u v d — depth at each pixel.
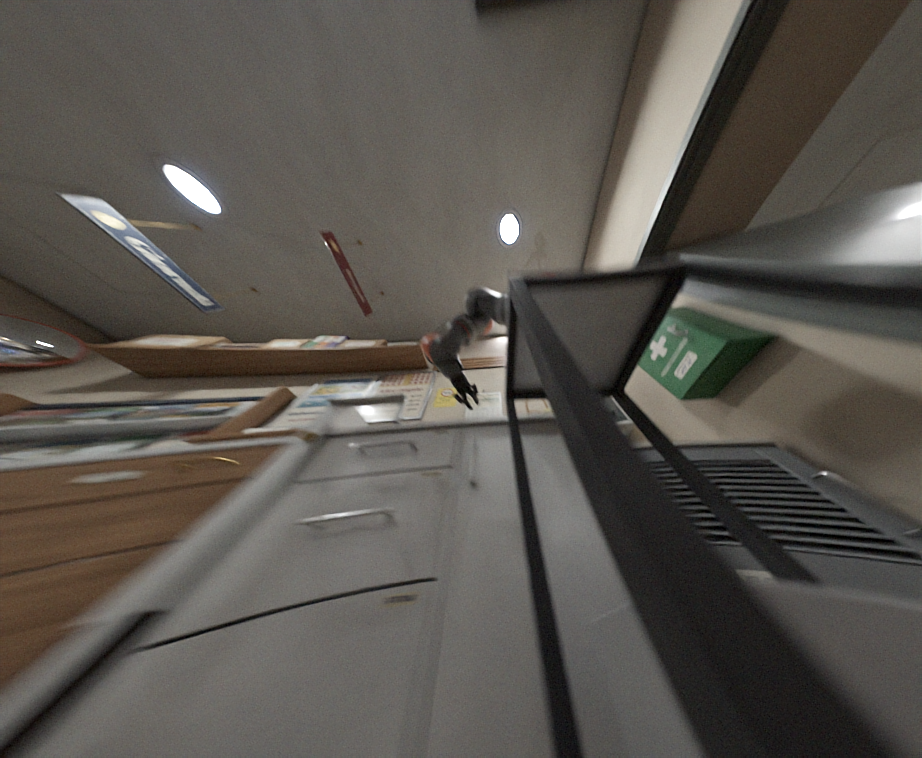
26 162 2.105
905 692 0.118
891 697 0.116
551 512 0.531
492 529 0.510
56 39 1.812
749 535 0.414
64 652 0.431
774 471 0.900
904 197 1.301
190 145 1.964
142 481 0.765
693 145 1.277
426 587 0.446
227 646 0.436
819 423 0.840
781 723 0.063
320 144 1.901
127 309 2.655
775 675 0.068
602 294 0.548
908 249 0.873
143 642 0.461
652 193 1.481
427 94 1.774
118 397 2.054
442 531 0.518
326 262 2.318
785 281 0.364
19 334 2.347
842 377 0.797
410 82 1.753
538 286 0.503
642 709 0.211
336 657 0.403
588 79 1.785
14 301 2.541
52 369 2.390
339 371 2.257
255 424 1.679
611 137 1.926
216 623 0.459
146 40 1.768
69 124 1.980
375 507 0.572
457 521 0.529
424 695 0.367
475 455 0.673
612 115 1.873
